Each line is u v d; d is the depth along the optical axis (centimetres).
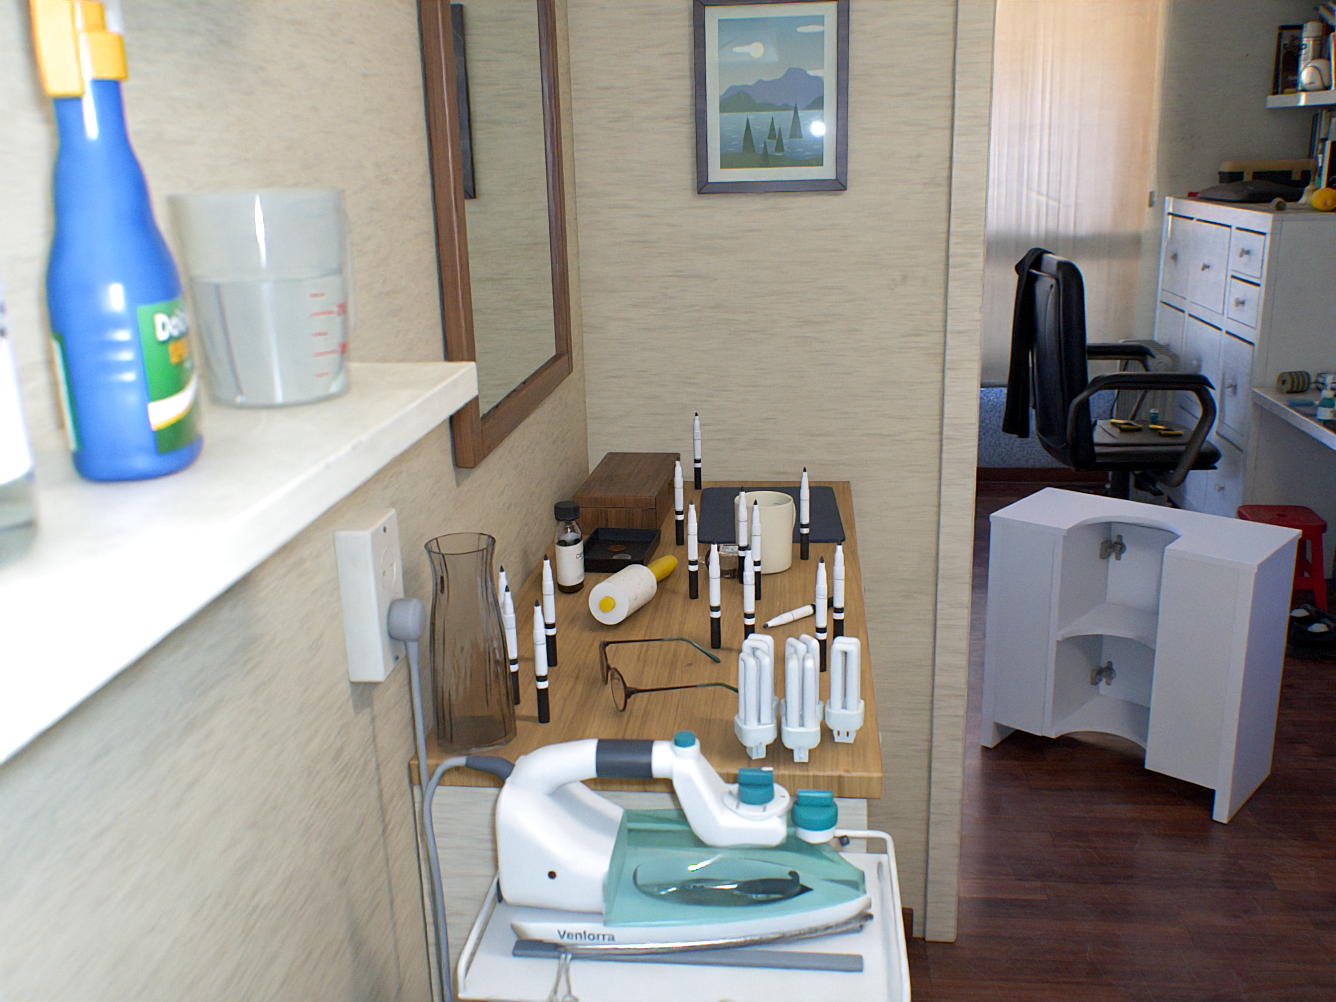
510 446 160.4
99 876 67.8
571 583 161.5
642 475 195.1
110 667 38.3
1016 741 311.5
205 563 44.3
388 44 113.5
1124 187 501.4
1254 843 264.4
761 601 157.9
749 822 94.6
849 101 195.8
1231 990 219.6
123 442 51.7
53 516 48.0
